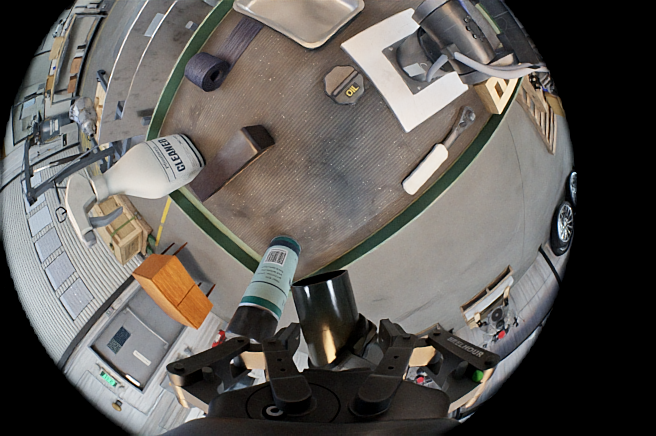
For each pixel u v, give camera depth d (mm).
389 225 287
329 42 202
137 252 2106
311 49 213
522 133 482
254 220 359
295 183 307
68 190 100
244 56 237
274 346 77
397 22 147
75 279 1048
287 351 65
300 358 2416
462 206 962
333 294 102
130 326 1468
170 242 1963
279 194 322
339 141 262
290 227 345
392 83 195
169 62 651
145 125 789
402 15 137
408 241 1196
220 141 308
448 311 1411
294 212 329
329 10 173
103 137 592
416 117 204
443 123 202
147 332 1616
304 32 199
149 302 2010
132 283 1912
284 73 238
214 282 2042
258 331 174
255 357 74
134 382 737
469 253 1068
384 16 156
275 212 339
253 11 193
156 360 1351
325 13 177
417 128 220
